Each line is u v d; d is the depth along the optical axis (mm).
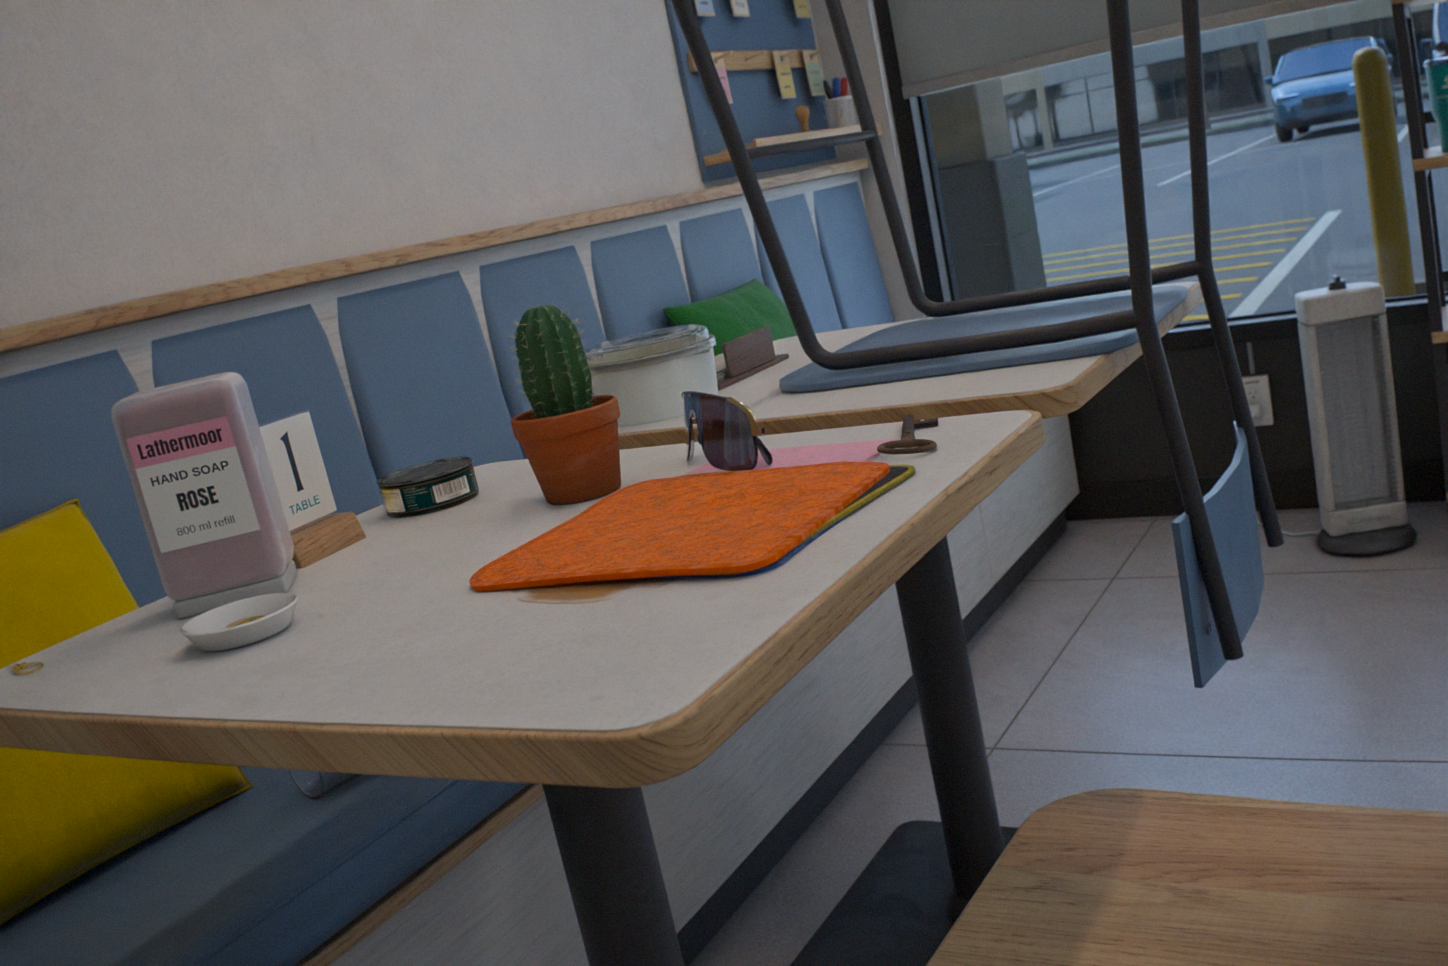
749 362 1602
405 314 1884
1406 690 2059
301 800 1312
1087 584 2835
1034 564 3018
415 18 2036
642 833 1002
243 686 757
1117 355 1273
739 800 1781
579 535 919
